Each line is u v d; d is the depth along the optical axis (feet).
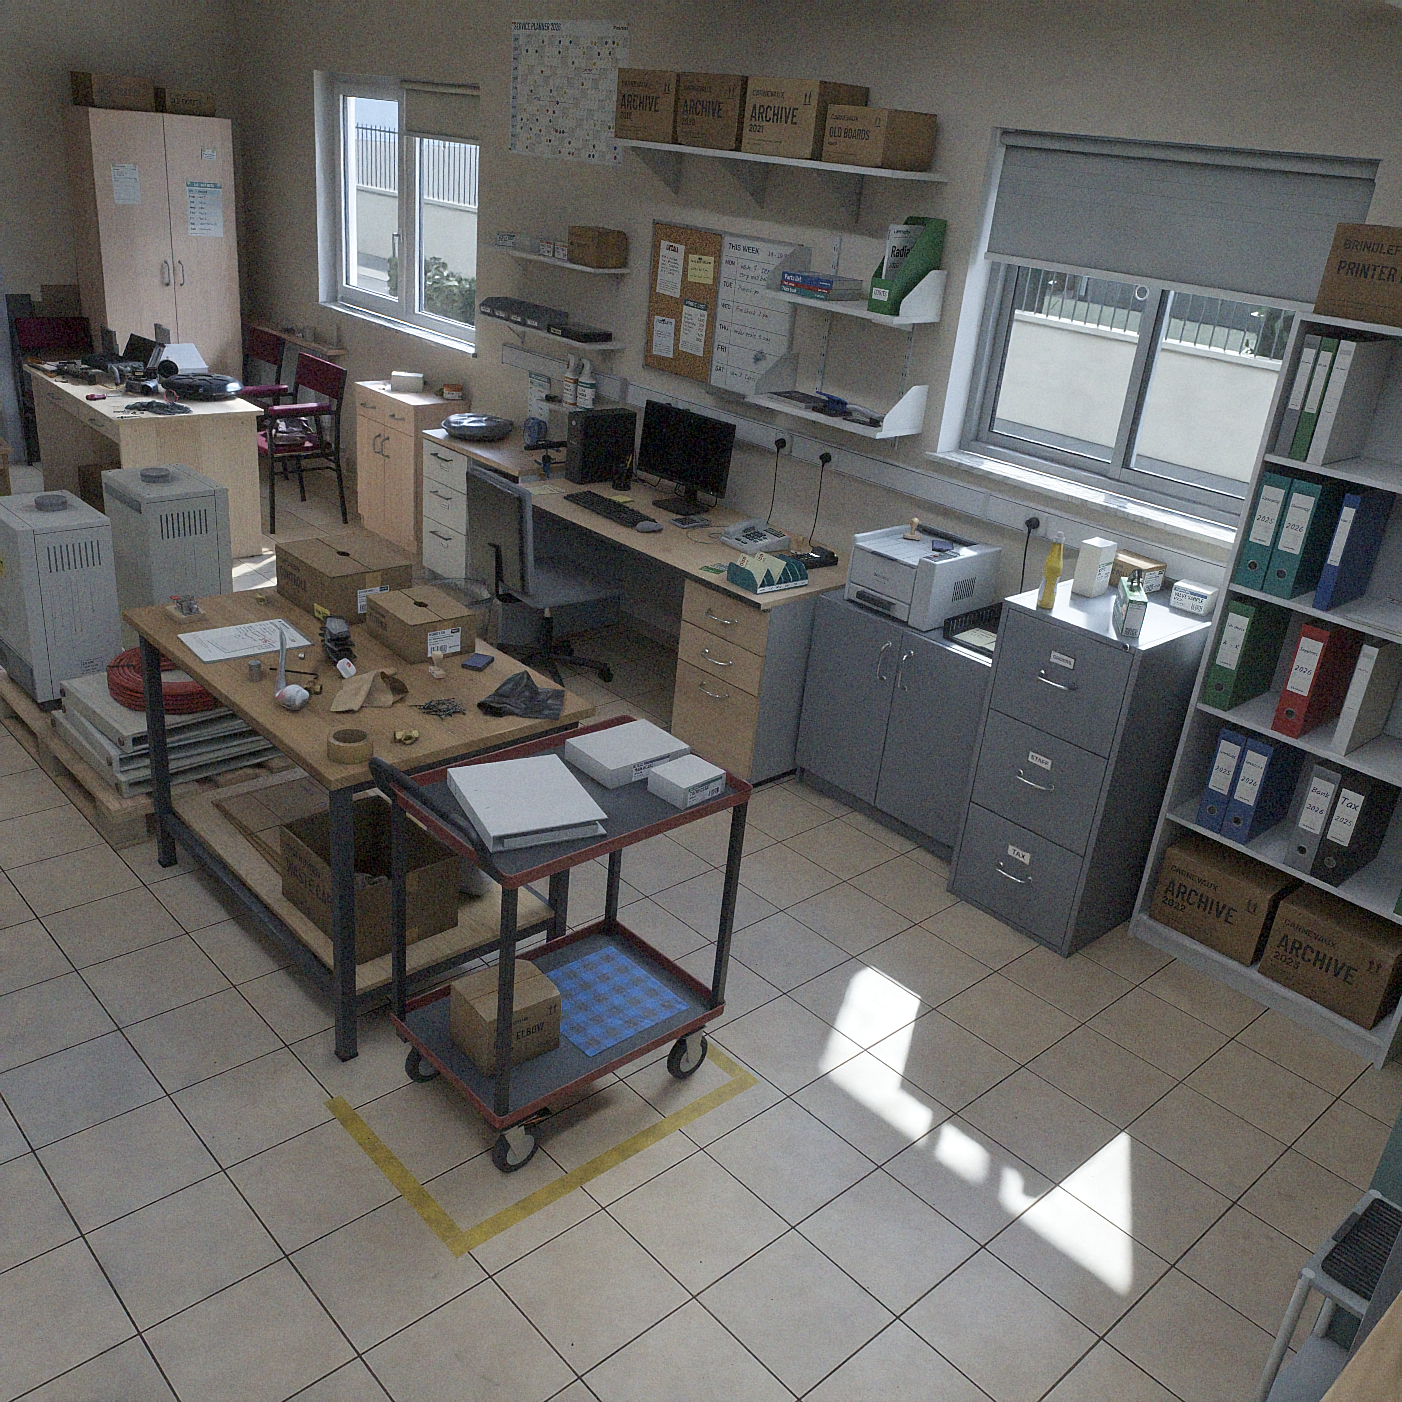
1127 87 12.590
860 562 14.398
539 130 19.188
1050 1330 8.759
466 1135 9.908
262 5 24.328
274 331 25.817
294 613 12.187
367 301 24.409
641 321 18.447
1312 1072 11.582
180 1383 7.810
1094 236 13.379
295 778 13.430
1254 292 12.317
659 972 10.997
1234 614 11.833
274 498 22.494
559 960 11.021
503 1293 8.623
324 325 25.178
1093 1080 11.198
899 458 15.586
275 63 24.430
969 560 14.053
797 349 16.408
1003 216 14.100
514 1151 9.460
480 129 20.242
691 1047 10.561
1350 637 11.655
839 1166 9.977
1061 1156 10.306
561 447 20.205
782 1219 9.439
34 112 23.466
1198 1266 9.395
